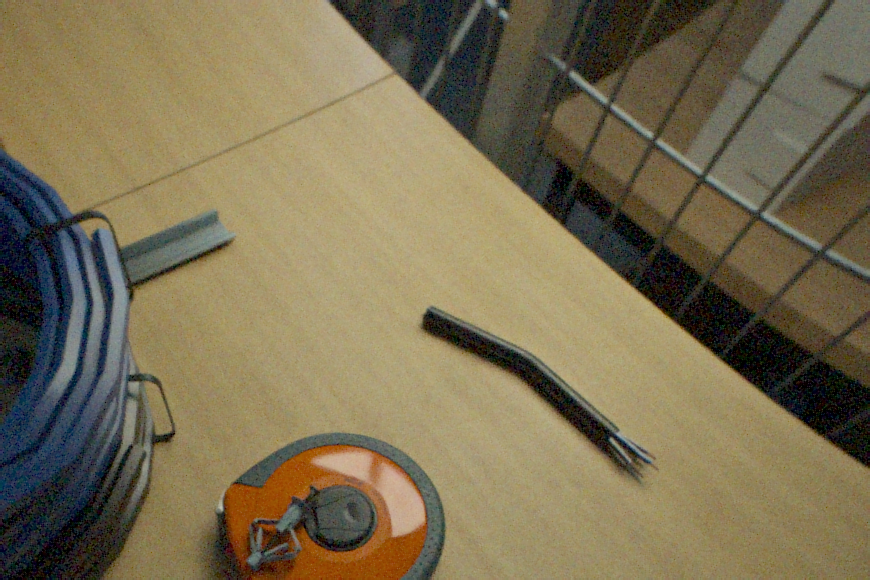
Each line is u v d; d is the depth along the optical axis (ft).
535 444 1.412
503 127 1.955
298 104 1.890
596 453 1.401
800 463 1.382
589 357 1.508
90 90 1.913
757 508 1.341
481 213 1.705
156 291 1.608
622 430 1.424
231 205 1.729
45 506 1.022
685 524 1.328
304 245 1.668
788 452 1.394
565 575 1.284
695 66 1.552
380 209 1.717
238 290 1.608
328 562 1.214
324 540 1.223
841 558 1.294
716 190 1.618
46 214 1.142
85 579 1.228
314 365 1.511
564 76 1.793
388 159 1.794
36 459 0.960
